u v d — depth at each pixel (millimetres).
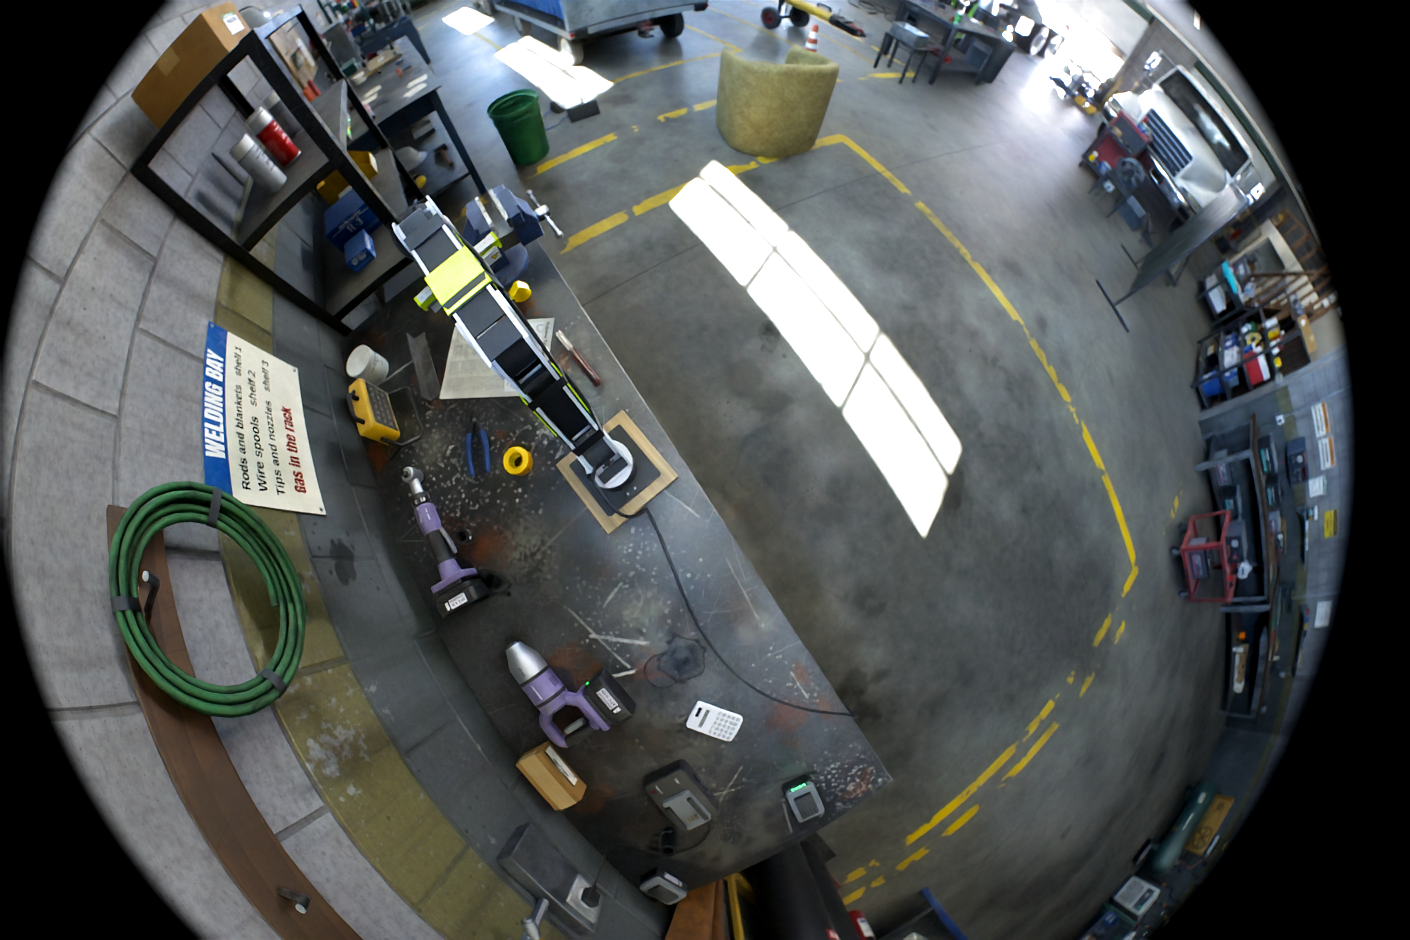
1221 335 1455
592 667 771
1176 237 1294
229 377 455
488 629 788
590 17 1942
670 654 775
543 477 858
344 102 655
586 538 829
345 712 411
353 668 491
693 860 652
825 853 1313
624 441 837
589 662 773
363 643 547
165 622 174
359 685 479
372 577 680
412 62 1461
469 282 426
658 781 671
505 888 385
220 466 383
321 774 289
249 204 551
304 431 659
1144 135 1402
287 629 347
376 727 449
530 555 823
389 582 726
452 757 558
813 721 732
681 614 793
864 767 697
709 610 794
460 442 880
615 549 824
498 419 889
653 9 2069
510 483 857
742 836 667
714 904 651
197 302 379
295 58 835
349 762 350
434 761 511
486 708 747
